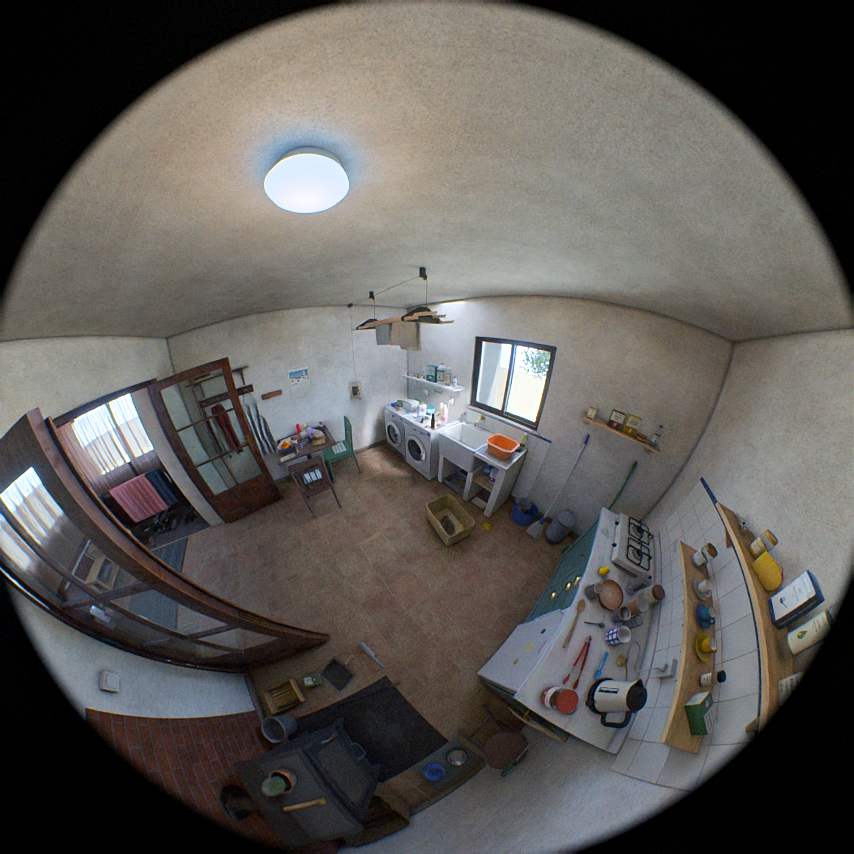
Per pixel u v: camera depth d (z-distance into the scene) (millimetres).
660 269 246
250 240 323
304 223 364
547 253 578
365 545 1772
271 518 1857
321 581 1328
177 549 911
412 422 2587
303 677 494
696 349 434
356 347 2536
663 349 665
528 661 441
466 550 1761
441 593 1350
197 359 1113
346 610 1128
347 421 2611
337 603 1169
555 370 1496
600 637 357
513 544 1780
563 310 1209
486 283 1283
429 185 270
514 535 1885
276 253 504
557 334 1348
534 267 782
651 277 332
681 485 647
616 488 1255
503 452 1776
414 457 2813
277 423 2171
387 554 1703
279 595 1079
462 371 2402
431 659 815
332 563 1525
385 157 149
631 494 1128
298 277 888
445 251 771
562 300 1172
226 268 416
